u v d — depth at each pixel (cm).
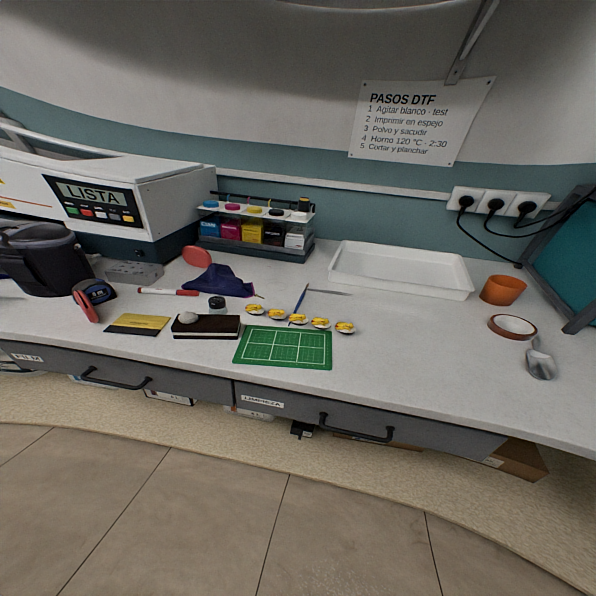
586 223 87.0
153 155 112.7
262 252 99.4
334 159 101.1
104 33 96.5
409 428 62.0
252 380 58.3
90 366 70.9
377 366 61.3
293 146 101.0
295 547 101.7
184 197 91.4
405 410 54.6
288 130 98.3
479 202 97.5
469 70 83.3
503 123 87.6
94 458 119.7
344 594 97.1
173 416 117.3
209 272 86.7
